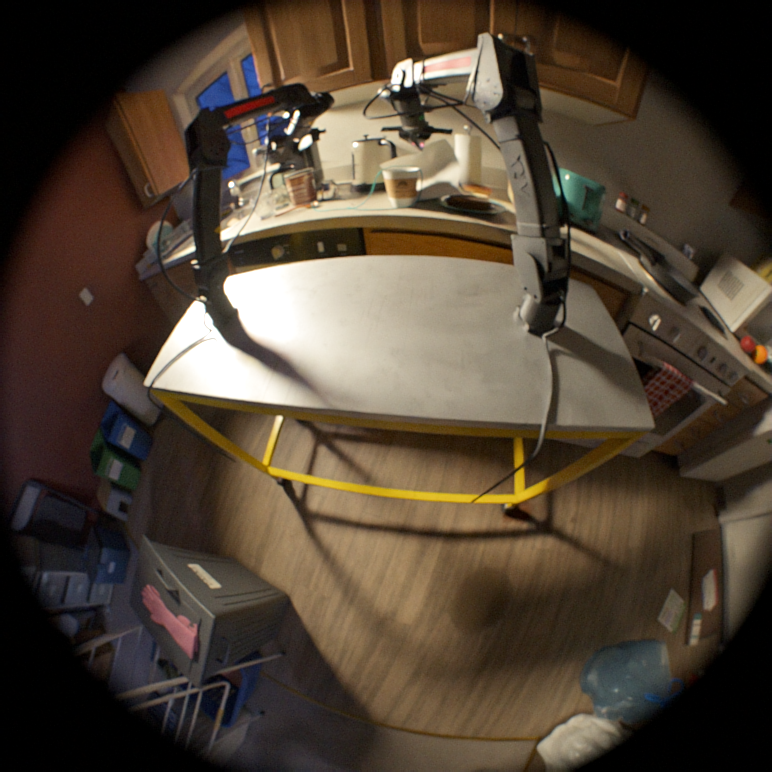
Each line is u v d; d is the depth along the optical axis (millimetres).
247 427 1252
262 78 214
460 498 814
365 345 348
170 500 992
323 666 553
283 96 178
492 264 455
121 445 892
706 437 531
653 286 348
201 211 243
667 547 562
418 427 311
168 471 1099
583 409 269
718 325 266
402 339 349
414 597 776
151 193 586
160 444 1208
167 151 461
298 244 646
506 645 569
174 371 369
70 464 527
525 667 460
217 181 229
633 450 857
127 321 1021
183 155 585
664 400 460
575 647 448
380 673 541
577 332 343
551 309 298
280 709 329
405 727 312
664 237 445
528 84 91
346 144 705
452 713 351
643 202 402
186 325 453
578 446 1051
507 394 291
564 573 722
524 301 329
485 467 1063
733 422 338
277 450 1172
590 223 452
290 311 410
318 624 698
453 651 596
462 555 863
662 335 387
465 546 883
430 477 1063
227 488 1059
